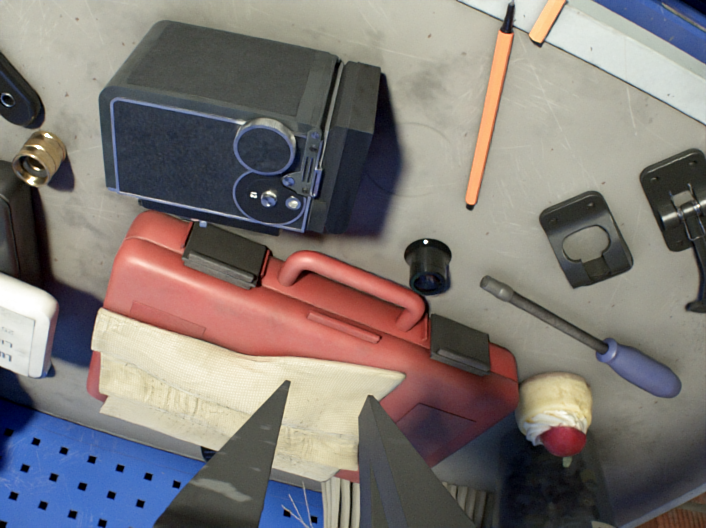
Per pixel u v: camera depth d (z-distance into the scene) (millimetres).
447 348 490
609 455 681
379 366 478
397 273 487
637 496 764
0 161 430
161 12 342
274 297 455
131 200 456
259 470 131
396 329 491
